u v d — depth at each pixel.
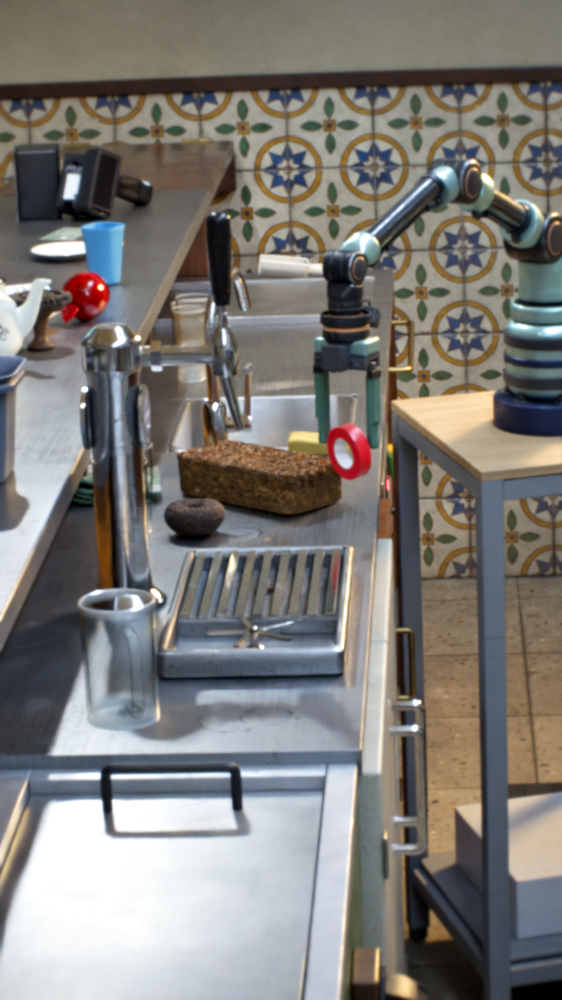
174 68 6.292
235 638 3.322
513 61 6.247
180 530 3.757
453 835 5.040
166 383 4.698
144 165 5.954
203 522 3.746
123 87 6.298
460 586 6.523
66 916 2.634
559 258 4.084
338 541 3.730
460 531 6.553
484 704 4.028
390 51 6.256
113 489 3.421
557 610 6.313
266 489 3.865
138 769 2.877
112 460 3.411
